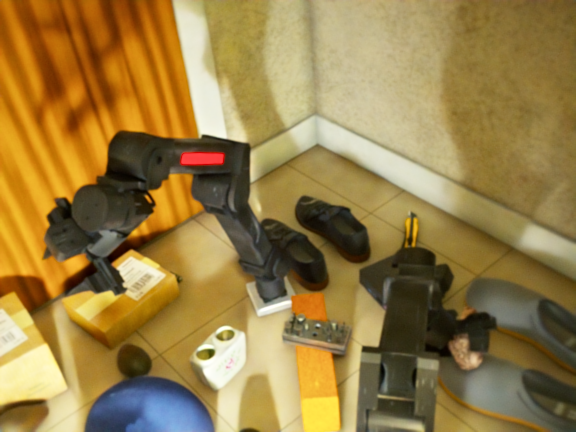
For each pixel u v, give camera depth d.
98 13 1.352
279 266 1.411
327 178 1.812
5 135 1.352
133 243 1.686
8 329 1.369
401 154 1.696
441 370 1.290
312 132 1.897
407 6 1.448
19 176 1.412
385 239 1.615
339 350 1.260
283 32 1.681
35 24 1.286
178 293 1.567
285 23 1.672
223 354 1.338
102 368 1.449
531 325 1.315
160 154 0.972
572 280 1.449
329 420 1.246
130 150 0.959
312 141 1.914
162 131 1.582
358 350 1.393
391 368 0.803
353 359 1.378
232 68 1.637
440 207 1.662
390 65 1.573
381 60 1.588
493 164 1.479
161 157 0.976
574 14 1.171
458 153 1.544
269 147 1.821
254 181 1.845
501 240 1.557
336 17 1.634
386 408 0.800
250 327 1.476
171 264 1.653
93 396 1.399
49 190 1.471
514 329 1.350
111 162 0.981
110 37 1.392
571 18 1.179
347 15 1.602
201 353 1.376
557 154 1.339
